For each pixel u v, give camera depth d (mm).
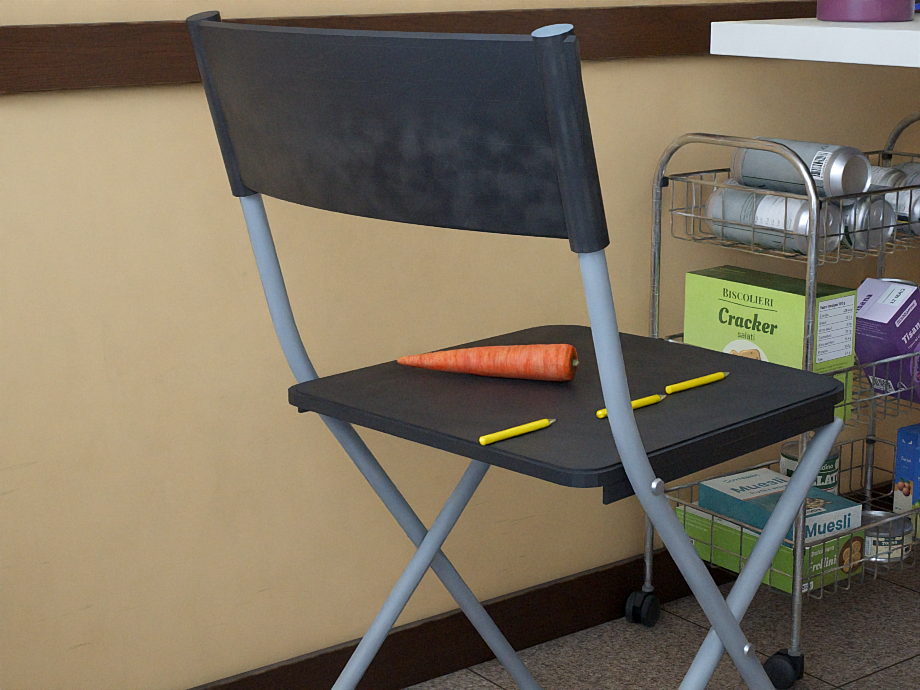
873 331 1945
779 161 1881
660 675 1945
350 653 1854
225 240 1673
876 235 1870
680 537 1281
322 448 1793
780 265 2188
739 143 1849
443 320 1862
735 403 1411
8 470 1576
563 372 1463
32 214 1543
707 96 2049
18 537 1595
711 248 2103
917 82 2290
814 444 1457
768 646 2024
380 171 1218
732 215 1900
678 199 2051
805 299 1805
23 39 1490
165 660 1722
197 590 1730
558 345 1474
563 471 1236
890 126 2272
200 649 1746
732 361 1554
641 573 2118
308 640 1830
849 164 1829
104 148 1574
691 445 1307
